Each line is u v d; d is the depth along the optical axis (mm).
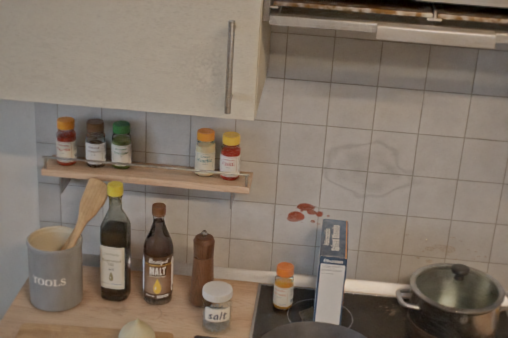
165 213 1972
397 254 2114
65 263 1949
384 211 2072
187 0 1586
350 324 2008
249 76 1632
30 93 1680
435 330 1901
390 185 2045
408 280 2139
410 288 1987
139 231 2145
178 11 1595
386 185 2046
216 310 1922
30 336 1872
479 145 1990
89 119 2009
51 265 1940
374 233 2097
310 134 2012
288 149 2030
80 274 2001
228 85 1596
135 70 1645
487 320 1890
